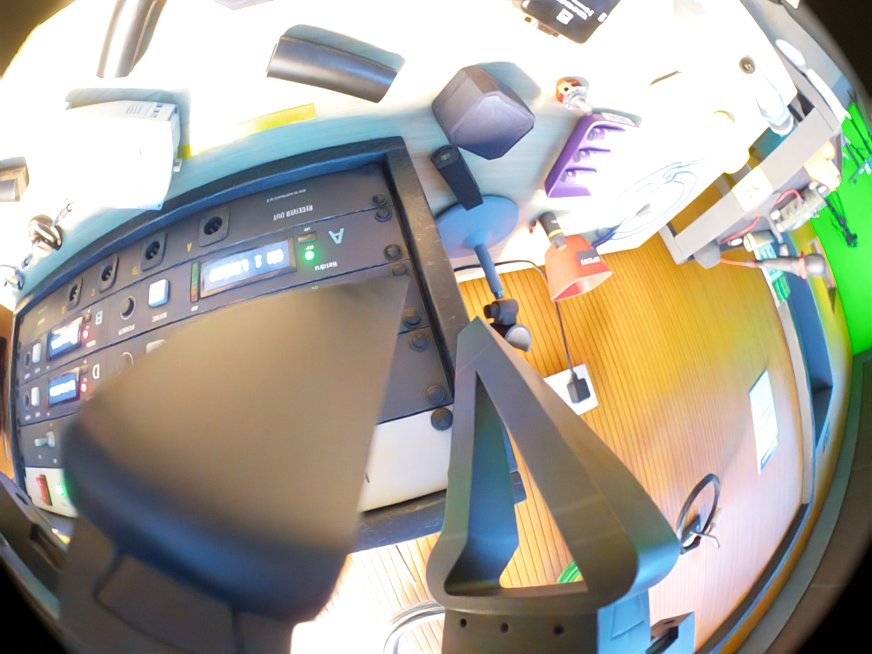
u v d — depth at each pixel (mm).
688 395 533
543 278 574
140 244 164
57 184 72
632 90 183
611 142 233
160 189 137
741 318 643
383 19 111
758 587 297
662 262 644
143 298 152
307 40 110
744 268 730
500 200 310
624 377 528
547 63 158
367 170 199
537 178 300
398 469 144
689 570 387
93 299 144
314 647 300
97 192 103
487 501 60
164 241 165
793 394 598
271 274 168
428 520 127
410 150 223
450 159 223
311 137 180
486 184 292
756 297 697
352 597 353
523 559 402
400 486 141
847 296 1121
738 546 401
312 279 171
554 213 384
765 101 125
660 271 632
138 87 78
